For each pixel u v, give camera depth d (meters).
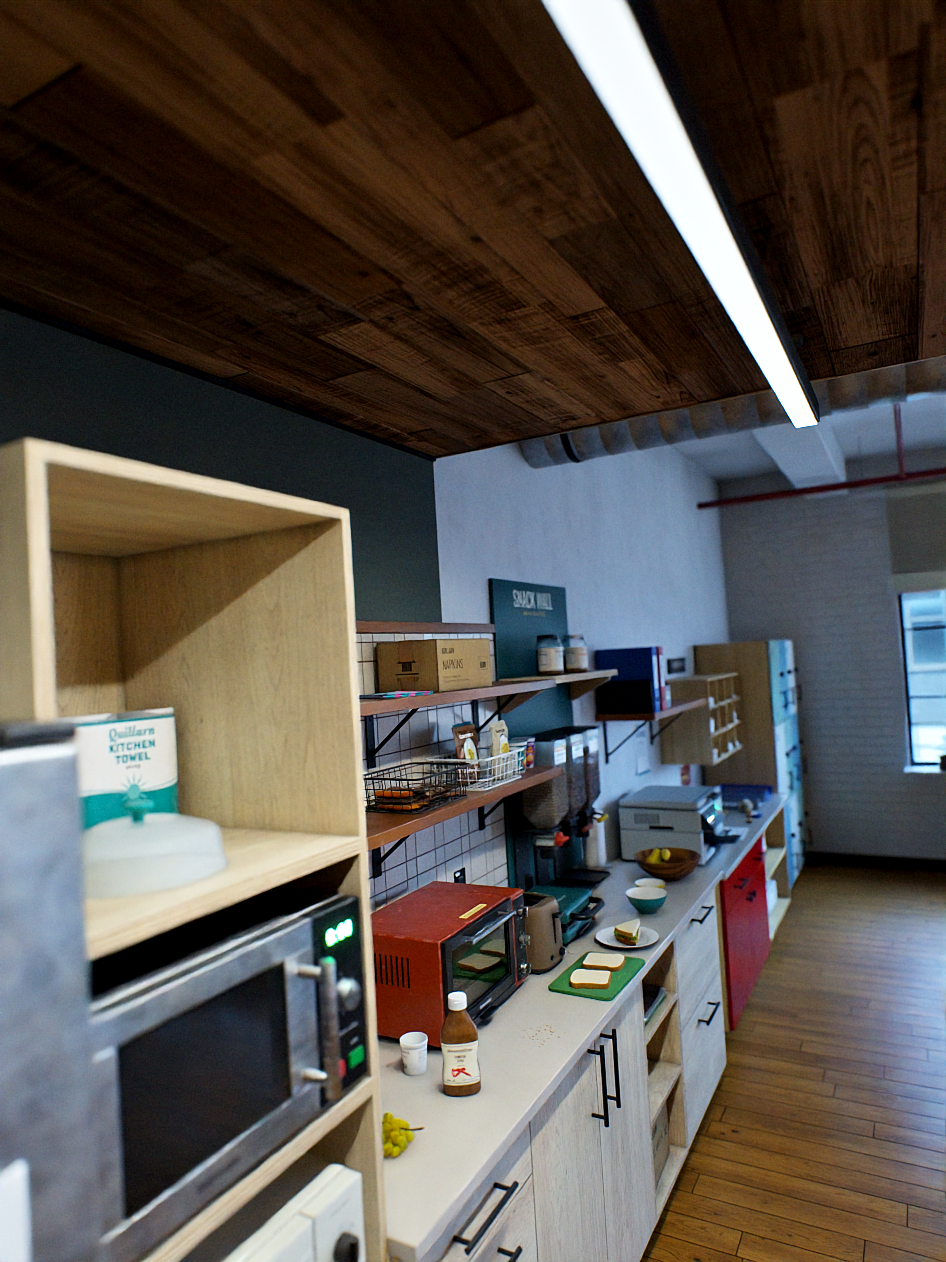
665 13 0.882
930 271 1.543
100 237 1.259
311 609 1.368
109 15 0.840
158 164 1.089
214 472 1.870
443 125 1.048
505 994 2.156
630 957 2.414
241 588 1.447
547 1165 1.798
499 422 2.375
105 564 1.584
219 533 1.405
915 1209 2.558
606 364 1.955
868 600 6.392
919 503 6.202
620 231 1.336
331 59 0.922
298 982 1.165
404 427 2.376
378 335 1.694
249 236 1.282
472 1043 1.725
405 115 1.024
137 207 1.184
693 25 0.902
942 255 1.481
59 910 0.744
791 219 1.327
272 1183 1.238
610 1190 2.114
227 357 1.773
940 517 6.133
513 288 1.520
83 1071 0.753
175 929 1.176
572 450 3.311
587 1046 1.955
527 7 0.863
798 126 1.088
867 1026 3.777
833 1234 2.471
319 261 1.373
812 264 1.491
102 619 1.570
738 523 6.879
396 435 2.440
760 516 6.791
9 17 0.840
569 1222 1.879
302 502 1.250
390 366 1.874
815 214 1.316
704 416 3.020
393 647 2.298
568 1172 1.893
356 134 1.054
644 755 4.587
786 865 5.402
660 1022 2.585
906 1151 2.847
